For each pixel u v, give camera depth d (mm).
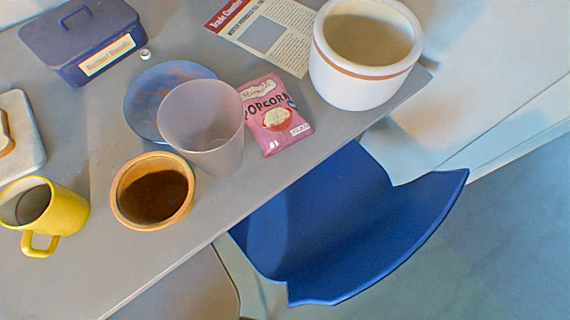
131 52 665
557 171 1391
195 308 714
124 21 613
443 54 682
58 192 451
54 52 575
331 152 598
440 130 824
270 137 556
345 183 855
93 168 560
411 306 1141
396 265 442
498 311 1143
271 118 563
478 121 707
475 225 1275
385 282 1172
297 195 844
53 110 608
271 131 554
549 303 1161
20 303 467
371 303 1140
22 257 494
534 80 557
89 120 601
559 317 1142
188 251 506
